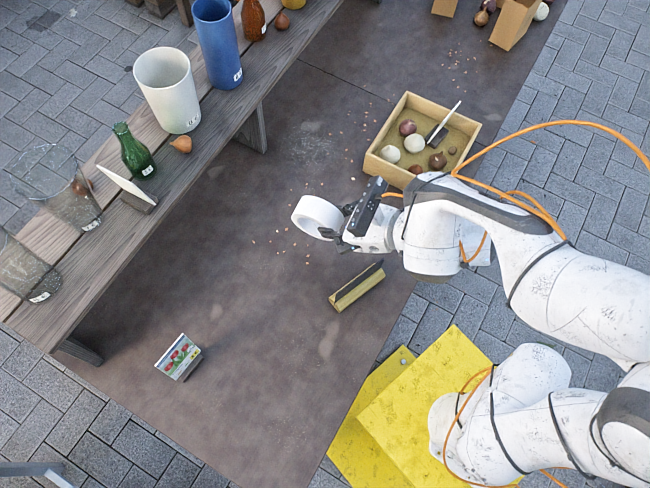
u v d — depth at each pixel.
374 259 1.258
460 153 1.361
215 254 1.255
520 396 0.779
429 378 1.165
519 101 2.461
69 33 2.600
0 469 1.360
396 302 1.210
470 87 1.506
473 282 2.048
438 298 2.014
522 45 1.585
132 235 1.010
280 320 1.185
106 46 2.565
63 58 2.526
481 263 0.826
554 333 0.582
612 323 0.512
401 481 1.713
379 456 1.746
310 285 1.225
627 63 2.583
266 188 1.341
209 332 1.170
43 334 0.920
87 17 2.656
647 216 2.201
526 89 2.496
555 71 2.550
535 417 0.704
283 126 1.430
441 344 1.200
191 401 1.103
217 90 1.176
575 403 0.663
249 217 1.302
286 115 1.447
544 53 2.604
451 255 0.775
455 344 1.201
